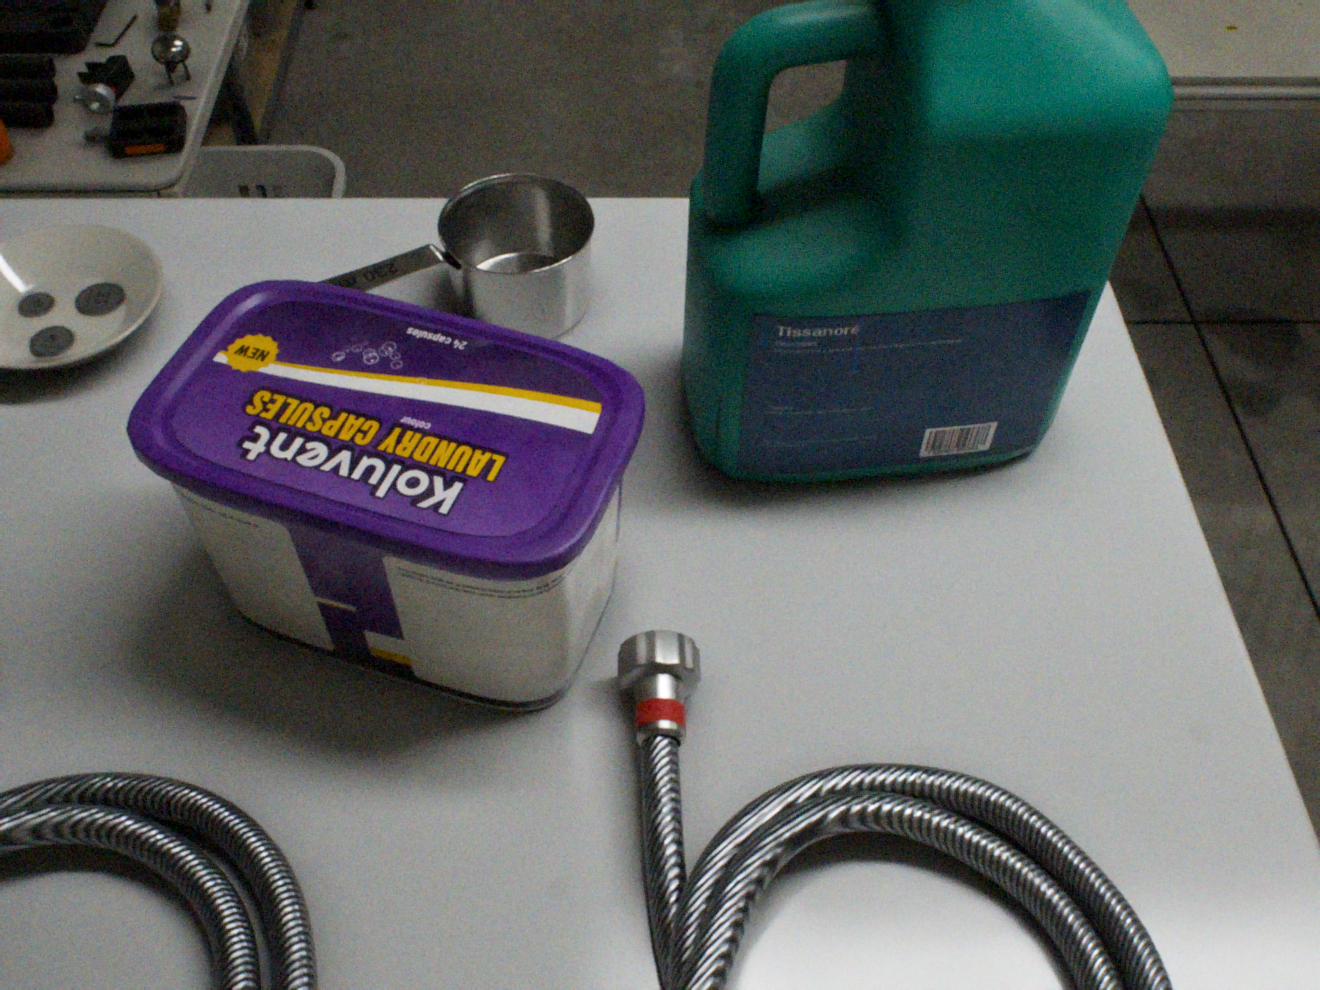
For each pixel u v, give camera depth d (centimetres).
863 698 53.1
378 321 50.1
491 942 46.3
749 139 49.2
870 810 47.1
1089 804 50.2
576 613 49.1
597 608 52.9
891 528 58.8
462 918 46.9
